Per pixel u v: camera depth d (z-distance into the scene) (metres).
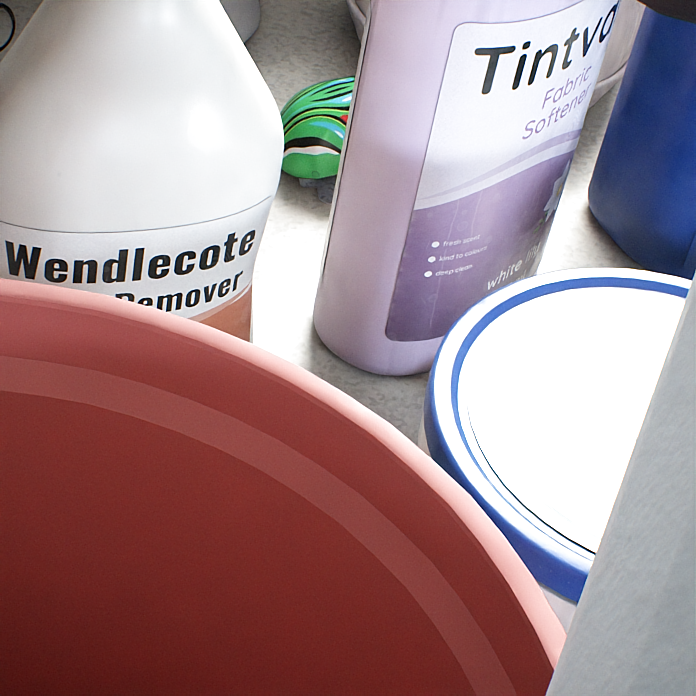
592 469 0.376
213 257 0.443
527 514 0.362
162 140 0.410
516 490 0.367
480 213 0.499
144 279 0.437
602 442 0.383
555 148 0.510
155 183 0.415
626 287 0.429
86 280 0.432
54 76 0.397
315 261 0.583
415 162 0.479
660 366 0.407
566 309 0.418
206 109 0.412
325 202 0.609
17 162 0.406
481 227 0.504
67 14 0.392
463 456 0.370
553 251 0.609
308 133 0.600
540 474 0.372
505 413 0.385
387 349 0.530
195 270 0.443
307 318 0.559
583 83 0.501
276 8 0.709
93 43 0.391
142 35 0.391
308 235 0.593
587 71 0.499
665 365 0.051
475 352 0.401
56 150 0.404
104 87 0.398
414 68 0.460
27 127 0.403
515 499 0.365
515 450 0.377
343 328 0.532
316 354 0.546
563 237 0.617
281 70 0.673
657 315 0.422
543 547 0.353
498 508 0.360
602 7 0.480
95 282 0.433
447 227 0.497
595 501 0.368
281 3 0.713
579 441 0.382
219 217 0.432
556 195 0.539
